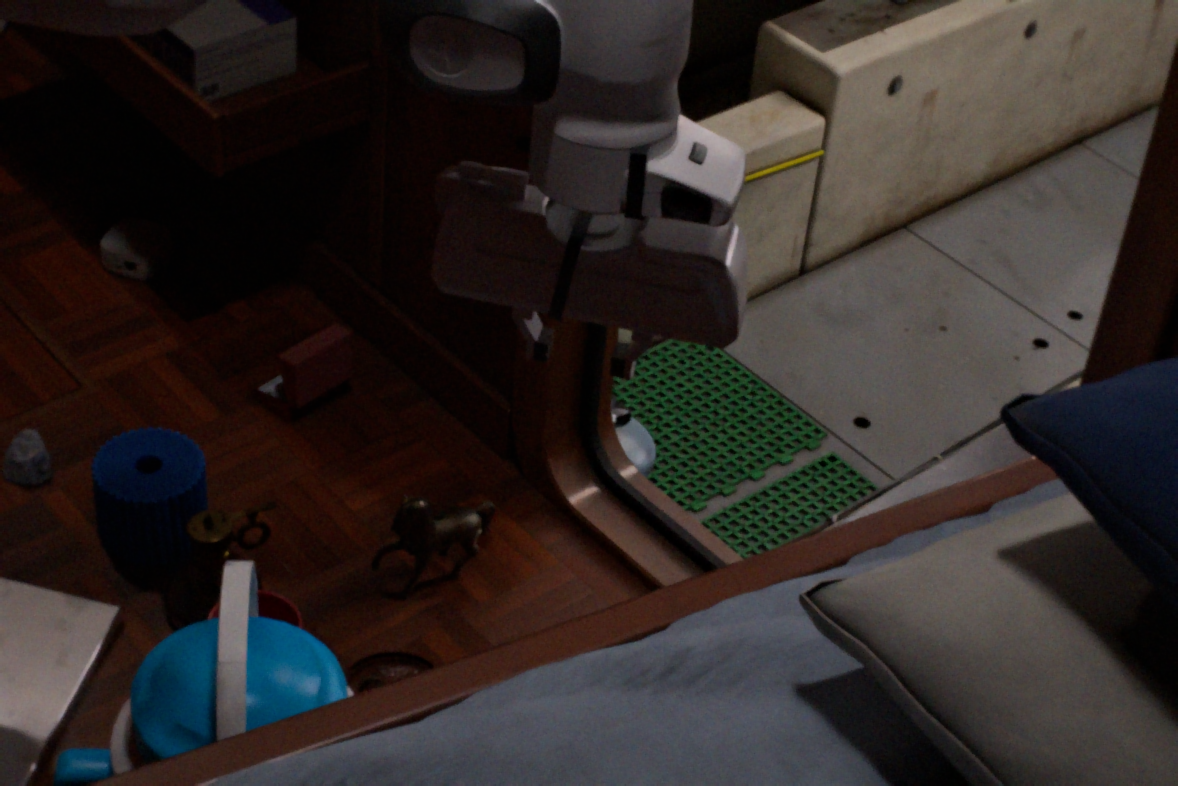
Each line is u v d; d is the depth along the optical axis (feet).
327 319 7.097
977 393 10.103
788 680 3.197
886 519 3.717
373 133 6.532
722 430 9.713
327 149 6.787
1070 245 11.220
